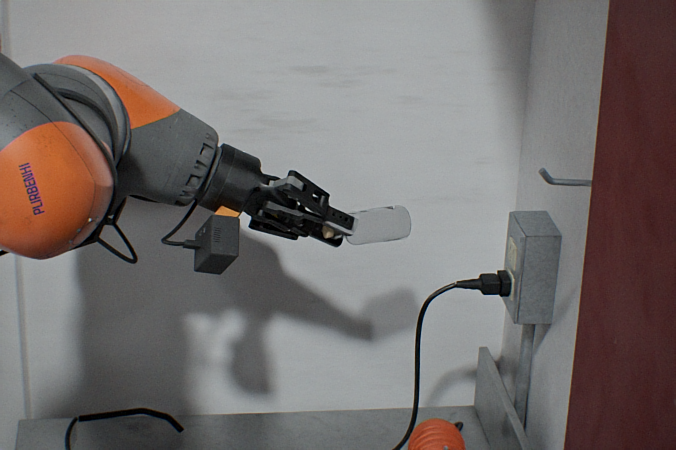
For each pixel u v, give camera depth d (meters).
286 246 1.830
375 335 1.902
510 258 1.688
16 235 1.132
